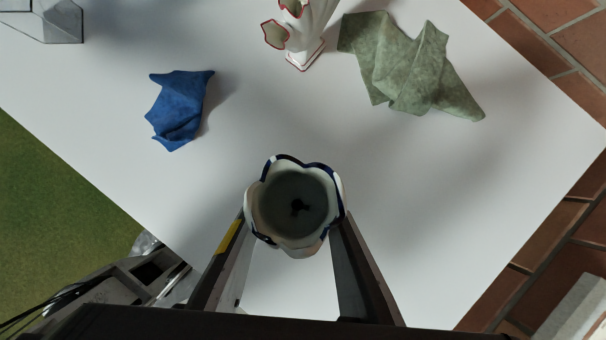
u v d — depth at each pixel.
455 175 0.389
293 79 0.381
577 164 0.400
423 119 0.390
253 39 0.380
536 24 0.413
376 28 0.381
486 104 0.396
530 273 0.416
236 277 0.064
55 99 0.363
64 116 0.362
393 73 0.349
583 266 0.363
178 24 0.375
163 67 0.372
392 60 0.365
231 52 0.378
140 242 0.945
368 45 0.380
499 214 0.391
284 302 0.370
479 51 0.398
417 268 0.382
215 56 0.376
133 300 0.518
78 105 0.364
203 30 0.377
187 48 0.375
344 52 0.386
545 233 0.441
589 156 0.402
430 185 0.387
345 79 0.385
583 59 0.408
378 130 0.385
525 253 0.443
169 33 0.374
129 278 0.572
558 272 0.382
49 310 0.443
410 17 0.394
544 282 0.387
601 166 0.451
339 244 0.082
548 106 0.401
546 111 0.400
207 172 0.370
